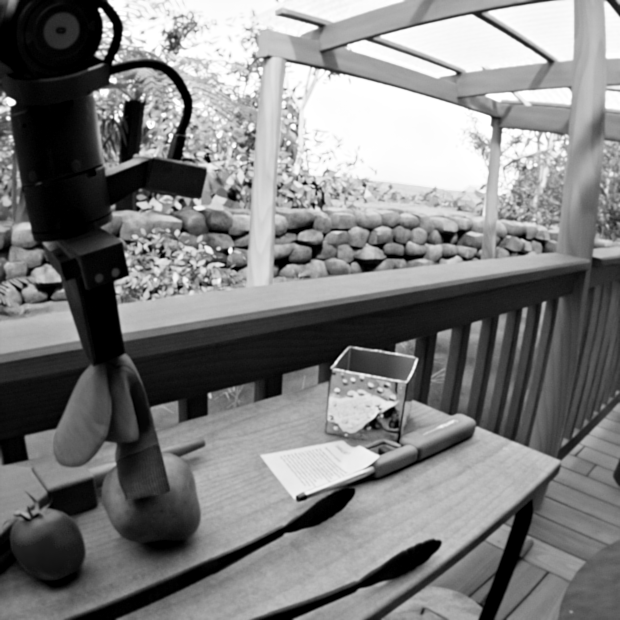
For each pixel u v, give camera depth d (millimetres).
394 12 2323
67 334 563
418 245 6514
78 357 545
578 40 1437
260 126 2651
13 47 244
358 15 2487
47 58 255
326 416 642
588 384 2081
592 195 1522
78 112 284
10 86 260
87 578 361
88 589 349
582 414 2112
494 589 633
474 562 1558
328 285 886
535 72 3150
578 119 1496
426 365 1094
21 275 4250
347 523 475
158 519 386
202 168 352
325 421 645
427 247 6622
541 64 3103
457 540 451
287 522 471
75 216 302
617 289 2055
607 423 2574
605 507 1820
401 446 599
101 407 351
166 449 530
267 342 787
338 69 2852
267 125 2634
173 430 622
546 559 1547
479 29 2718
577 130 1506
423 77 3352
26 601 318
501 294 1248
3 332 548
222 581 385
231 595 370
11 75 253
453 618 1016
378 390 614
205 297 760
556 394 1702
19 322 588
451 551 436
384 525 474
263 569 405
